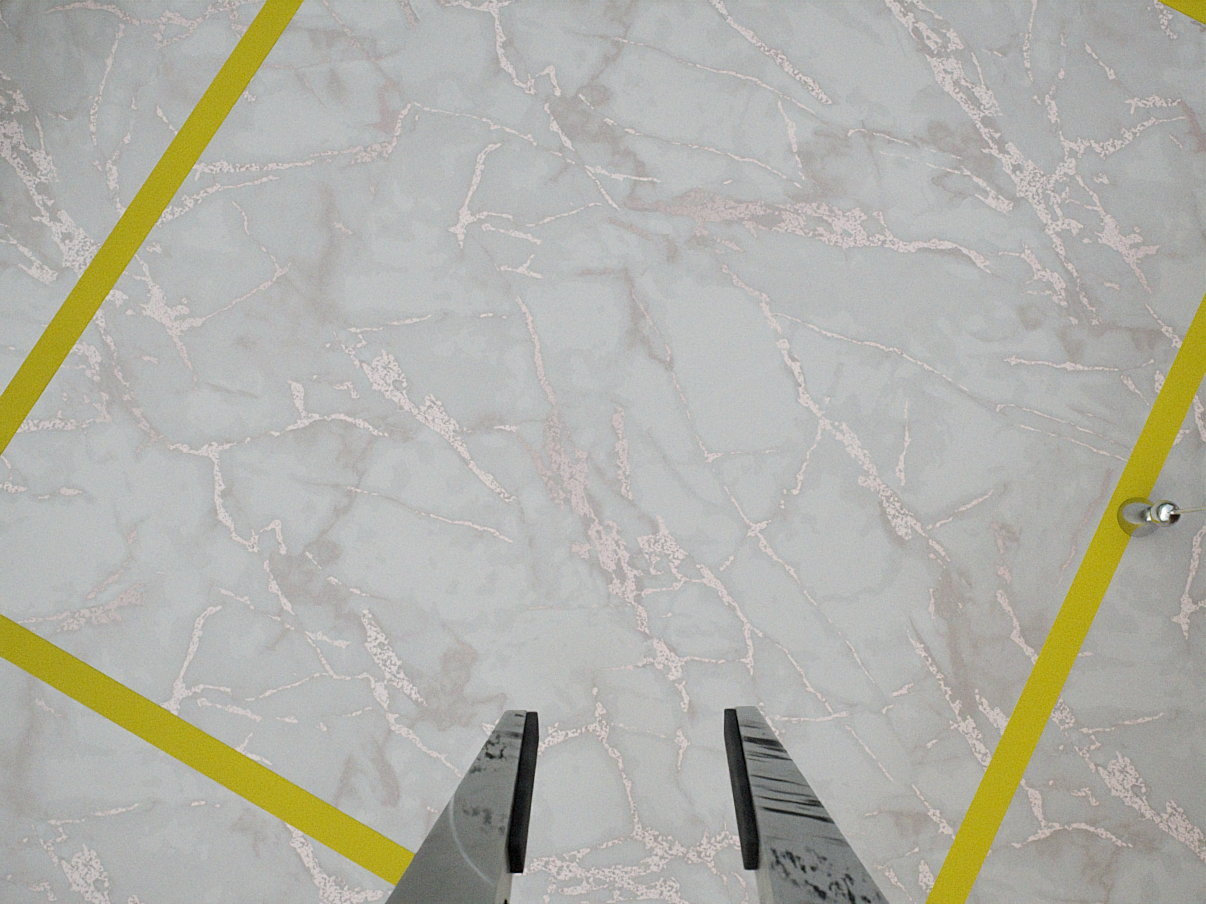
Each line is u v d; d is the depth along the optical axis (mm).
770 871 137
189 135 646
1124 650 615
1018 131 660
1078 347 641
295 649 603
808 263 644
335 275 636
